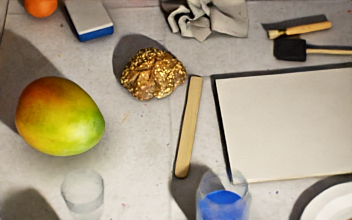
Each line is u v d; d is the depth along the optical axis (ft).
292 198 3.817
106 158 4.025
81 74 4.461
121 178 3.933
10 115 4.256
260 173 3.885
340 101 4.207
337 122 4.104
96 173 3.960
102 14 4.672
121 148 4.069
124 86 4.331
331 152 3.966
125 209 3.802
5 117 4.247
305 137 4.039
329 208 3.725
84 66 4.506
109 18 4.646
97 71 4.473
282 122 4.115
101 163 4.004
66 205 3.829
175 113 4.228
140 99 4.288
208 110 4.237
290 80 4.328
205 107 4.253
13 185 3.928
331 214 3.723
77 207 3.819
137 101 4.300
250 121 4.127
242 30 4.669
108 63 4.516
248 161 3.940
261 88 4.292
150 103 4.286
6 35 4.708
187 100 4.271
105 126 4.178
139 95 4.279
